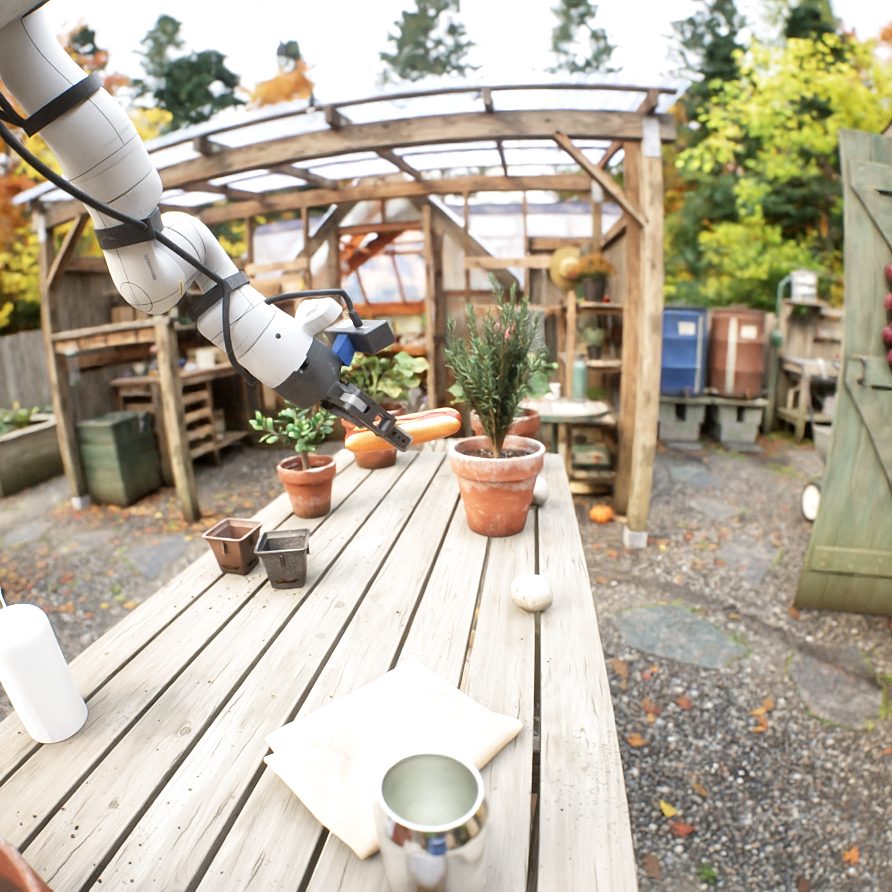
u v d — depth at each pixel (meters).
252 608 0.586
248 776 0.336
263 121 2.023
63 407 2.788
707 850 0.846
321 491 0.860
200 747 0.360
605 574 2.178
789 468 3.573
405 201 4.049
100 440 2.893
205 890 0.230
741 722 1.226
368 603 0.606
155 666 0.459
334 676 0.469
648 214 1.976
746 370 4.170
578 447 3.362
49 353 2.664
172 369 2.566
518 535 0.795
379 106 2.100
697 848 0.858
